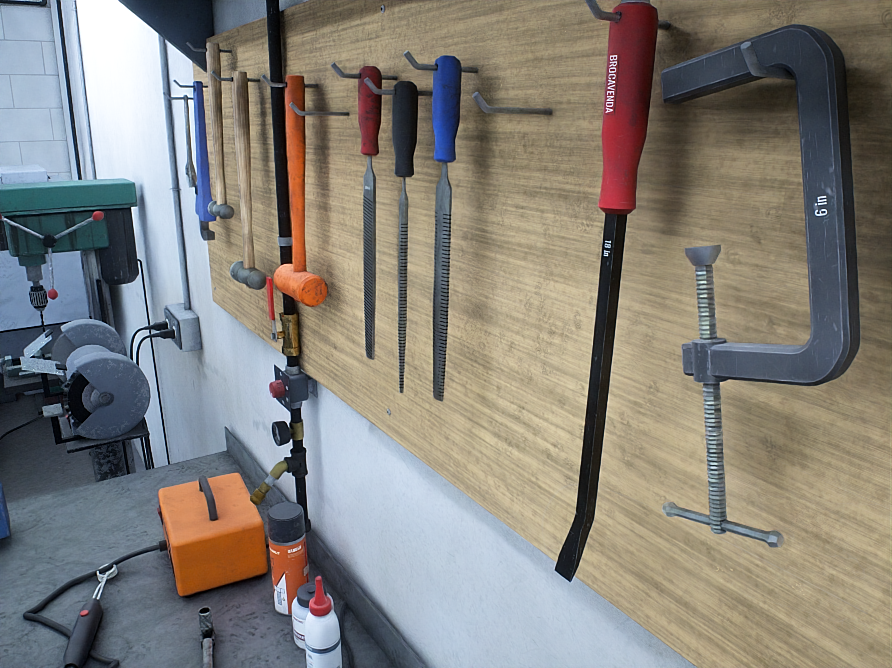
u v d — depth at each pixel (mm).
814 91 356
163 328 1970
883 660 415
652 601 580
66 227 2203
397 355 898
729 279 468
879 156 373
